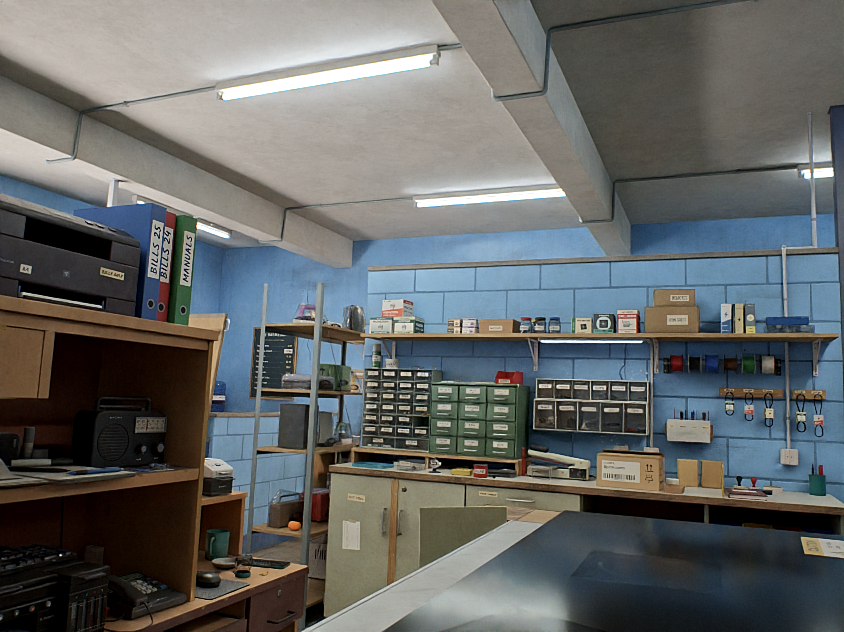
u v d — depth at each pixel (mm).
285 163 4752
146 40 3131
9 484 1348
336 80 3287
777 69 3159
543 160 3701
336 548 3709
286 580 2151
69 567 1498
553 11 2776
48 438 1889
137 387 1990
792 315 3448
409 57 3120
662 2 2678
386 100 3681
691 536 552
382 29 2967
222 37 3083
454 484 3502
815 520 3272
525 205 5531
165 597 1769
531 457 3659
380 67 3225
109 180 4344
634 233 5952
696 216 5636
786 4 2648
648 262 3757
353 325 4612
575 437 3783
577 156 3627
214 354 5174
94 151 4073
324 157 4602
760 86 3334
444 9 2303
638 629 315
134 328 1646
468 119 3887
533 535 534
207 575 1963
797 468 3349
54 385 1909
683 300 3474
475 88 3496
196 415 1894
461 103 3681
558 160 3691
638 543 517
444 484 3522
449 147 4331
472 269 4149
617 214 5143
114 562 1938
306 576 3708
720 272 3607
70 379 1958
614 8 2735
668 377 3637
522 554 465
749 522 3380
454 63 3244
